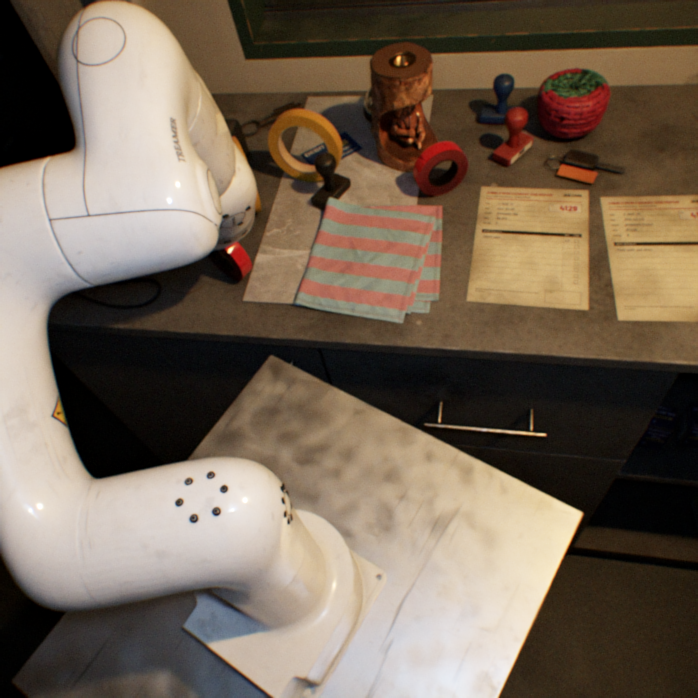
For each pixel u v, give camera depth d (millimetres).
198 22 1008
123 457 1811
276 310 811
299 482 655
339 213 877
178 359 910
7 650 1552
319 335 780
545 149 909
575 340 725
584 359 716
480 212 857
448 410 906
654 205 821
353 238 853
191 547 349
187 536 349
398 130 898
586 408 835
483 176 896
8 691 1499
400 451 659
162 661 576
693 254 769
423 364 807
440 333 757
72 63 346
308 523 552
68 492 370
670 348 703
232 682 558
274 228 891
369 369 842
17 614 1599
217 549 351
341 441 675
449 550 596
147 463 1789
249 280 842
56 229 338
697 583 1424
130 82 340
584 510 1160
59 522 356
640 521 1432
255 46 1030
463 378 821
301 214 899
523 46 955
